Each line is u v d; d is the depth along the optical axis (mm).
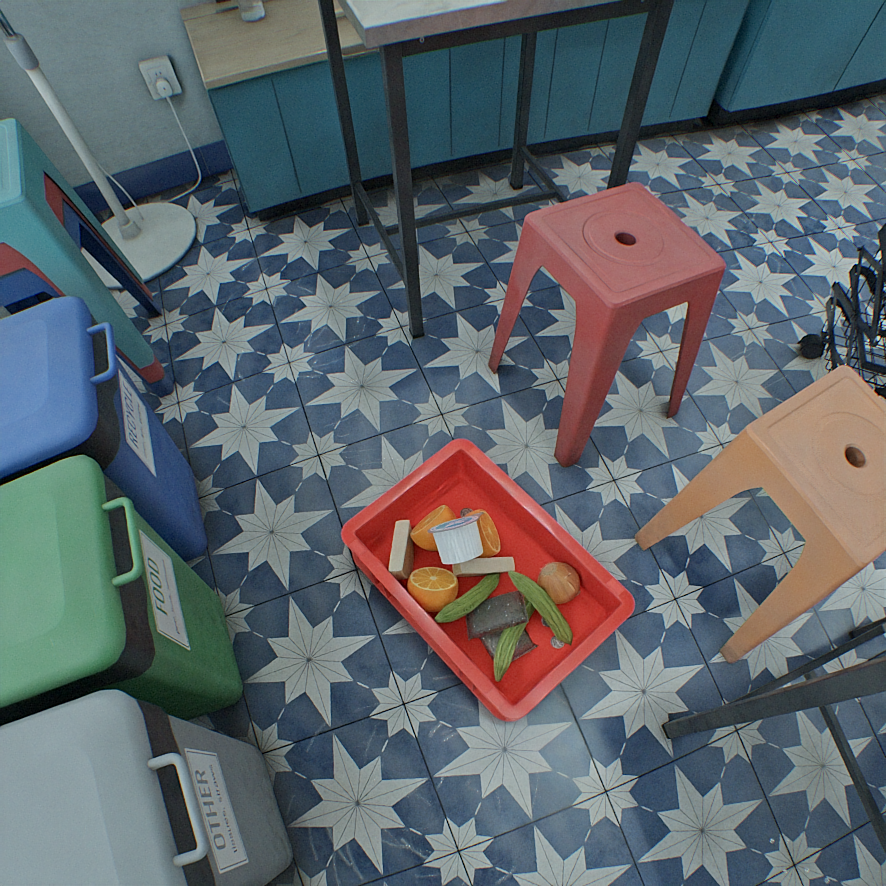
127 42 1293
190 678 861
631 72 1469
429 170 1622
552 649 1137
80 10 1217
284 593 1189
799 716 1082
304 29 1212
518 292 1091
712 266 901
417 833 1030
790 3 1397
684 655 1132
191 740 746
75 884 517
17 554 642
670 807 1034
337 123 1361
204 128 1544
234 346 1414
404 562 1117
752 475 827
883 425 792
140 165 1568
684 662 1127
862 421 796
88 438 748
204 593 1071
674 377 1259
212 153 1620
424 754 1079
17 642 604
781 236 1550
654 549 1208
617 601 1075
